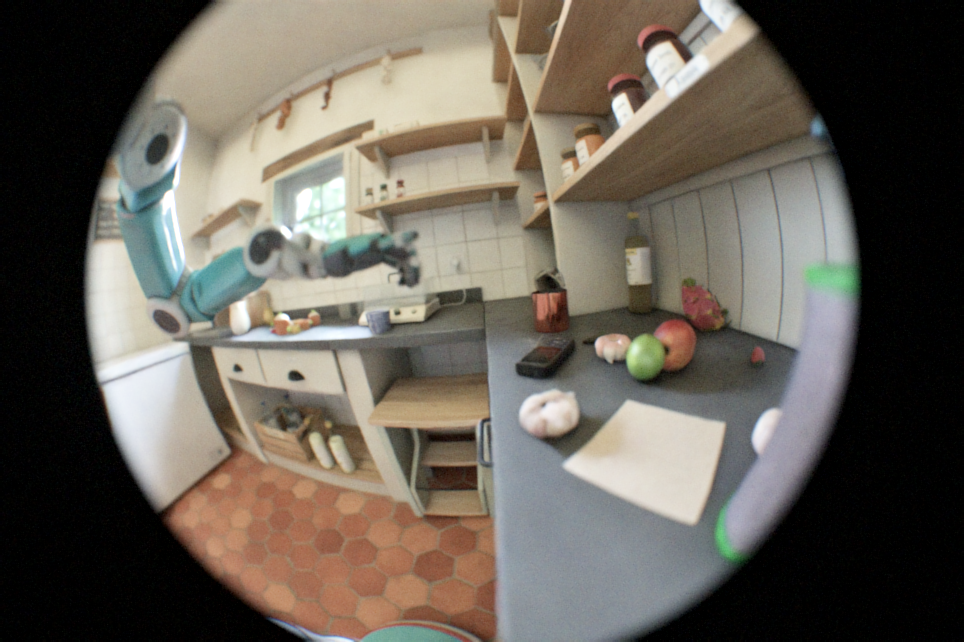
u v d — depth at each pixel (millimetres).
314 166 1114
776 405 74
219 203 1167
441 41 1009
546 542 82
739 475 52
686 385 193
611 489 108
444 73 1043
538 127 580
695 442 110
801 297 101
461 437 1238
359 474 825
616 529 74
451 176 1107
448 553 504
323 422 1086
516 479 145
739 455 68
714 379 176
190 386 621
